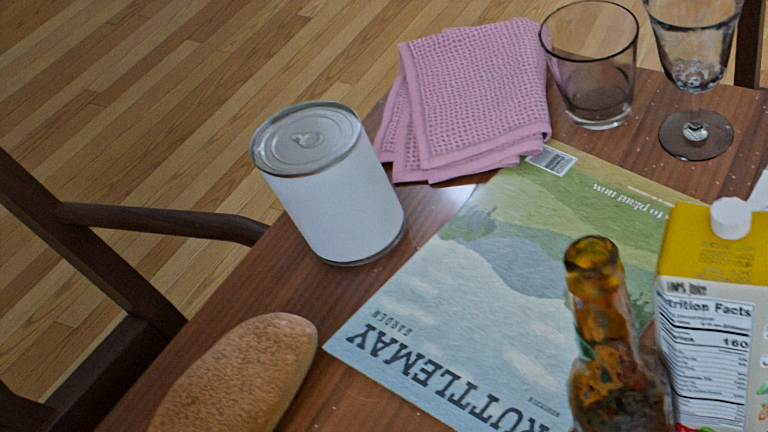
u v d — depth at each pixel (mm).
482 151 690
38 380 1472
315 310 611
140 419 557
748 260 387
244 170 1803
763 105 742
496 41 764
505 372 566
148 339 941
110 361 902
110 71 2045
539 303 602
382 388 566
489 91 733
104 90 1997
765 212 407
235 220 808
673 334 414
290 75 2012
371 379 571
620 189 674
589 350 384
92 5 2235
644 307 597
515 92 717
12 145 1879
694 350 422
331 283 627
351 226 601
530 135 691
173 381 575
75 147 1868
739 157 700
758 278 381
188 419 501
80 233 839
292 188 559
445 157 692
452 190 686
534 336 584
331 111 592
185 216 809
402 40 2090
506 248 637
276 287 626
